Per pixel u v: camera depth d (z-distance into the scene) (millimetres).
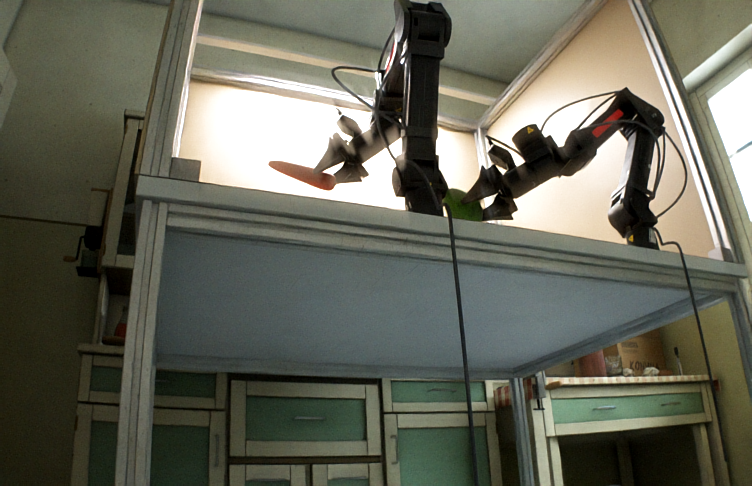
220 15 2985
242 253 872
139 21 2766
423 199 880
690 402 2284
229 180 1786
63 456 1887
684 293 1204
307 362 1605
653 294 1193
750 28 2367
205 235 732
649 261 1004
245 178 1812
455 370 1776
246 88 1954
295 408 1796
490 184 1099
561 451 2716
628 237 1089
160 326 1221
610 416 2083
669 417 2193
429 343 1469
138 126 2169
